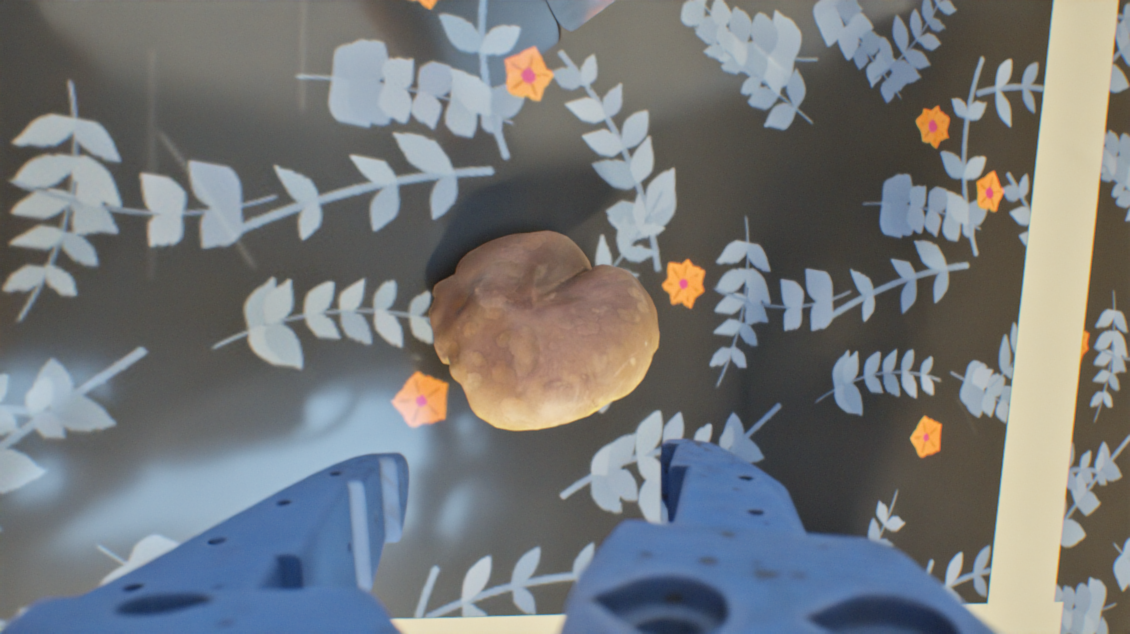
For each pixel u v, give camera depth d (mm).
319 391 205
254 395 199
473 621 223
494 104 222
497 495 225
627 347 190
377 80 209
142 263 188
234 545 77
